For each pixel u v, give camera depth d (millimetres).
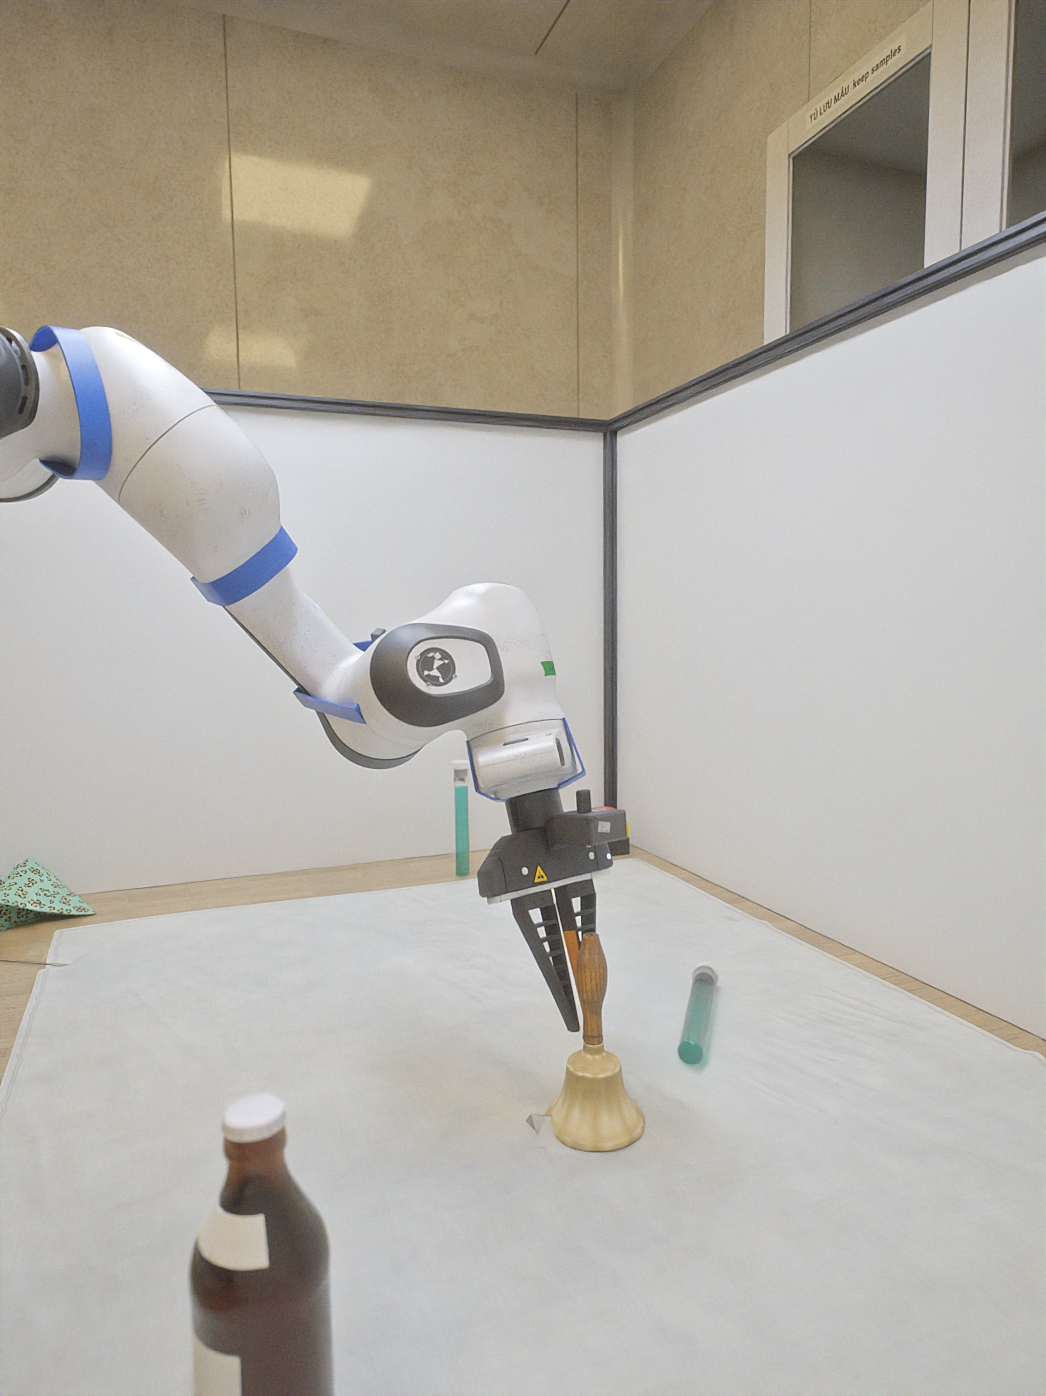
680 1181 633
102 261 2271
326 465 1426
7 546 1273
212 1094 766
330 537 1439
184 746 1385
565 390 2760
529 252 2678
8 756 1297
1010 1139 685
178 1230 593
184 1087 778
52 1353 494
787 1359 484
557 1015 912
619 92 2728
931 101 1133
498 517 1541
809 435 1116
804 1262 557
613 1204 611
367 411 1423
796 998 945
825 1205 611
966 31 1080
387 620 1485
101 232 2264
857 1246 570
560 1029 880
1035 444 827
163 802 1381
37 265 2220
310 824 1468
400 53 2491
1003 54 1034
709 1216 601
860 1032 866
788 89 2042
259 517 682
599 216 2749
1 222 2184
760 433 1207
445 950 1097
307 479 1417
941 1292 530
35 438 630
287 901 1301
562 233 2711
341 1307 524
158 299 2325
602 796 1665
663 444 1443
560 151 2685
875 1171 648
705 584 1349
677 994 959
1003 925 884
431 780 1539
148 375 637
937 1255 561
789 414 1149
